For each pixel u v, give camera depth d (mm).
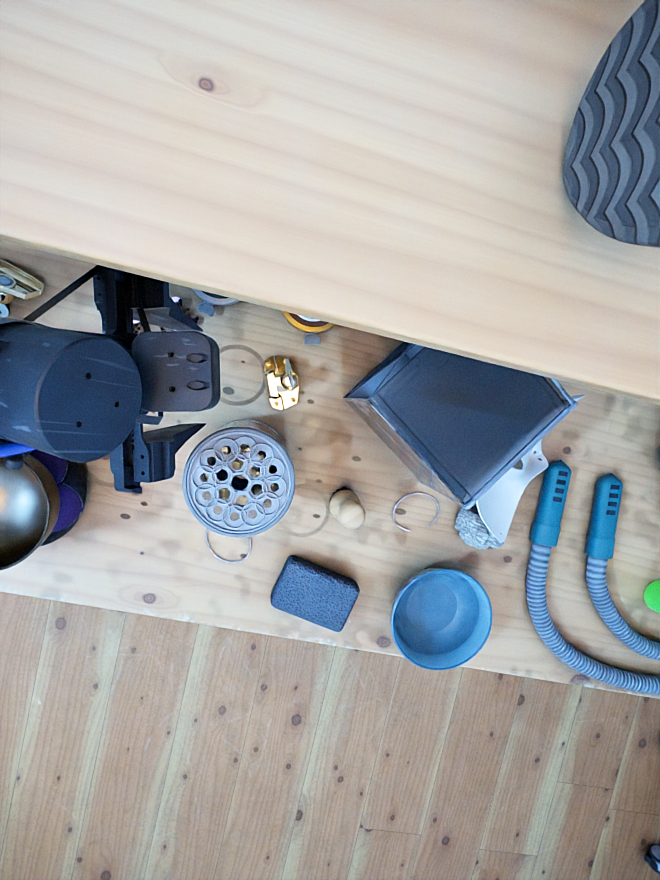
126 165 198
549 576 663
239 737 1410
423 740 1476
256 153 203
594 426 651
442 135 211
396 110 208
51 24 191
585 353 228
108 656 1346
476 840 1527
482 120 213
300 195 207
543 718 1515
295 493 614
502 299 221
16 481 528
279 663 1403
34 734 1343
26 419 222
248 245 206
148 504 595
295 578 591
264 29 199
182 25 196
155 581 604
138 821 1399
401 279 215
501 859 1543
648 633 688
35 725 1341
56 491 502
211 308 571
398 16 205
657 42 170
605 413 651
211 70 199
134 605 604
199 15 196
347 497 583
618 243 225
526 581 652
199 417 592
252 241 206
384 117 208
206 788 1413
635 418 656
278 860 1458
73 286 343
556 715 1519
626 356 230
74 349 228
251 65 200
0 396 226
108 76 194
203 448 445
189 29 196
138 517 595
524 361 225
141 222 201
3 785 1346
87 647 1338
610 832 1580
